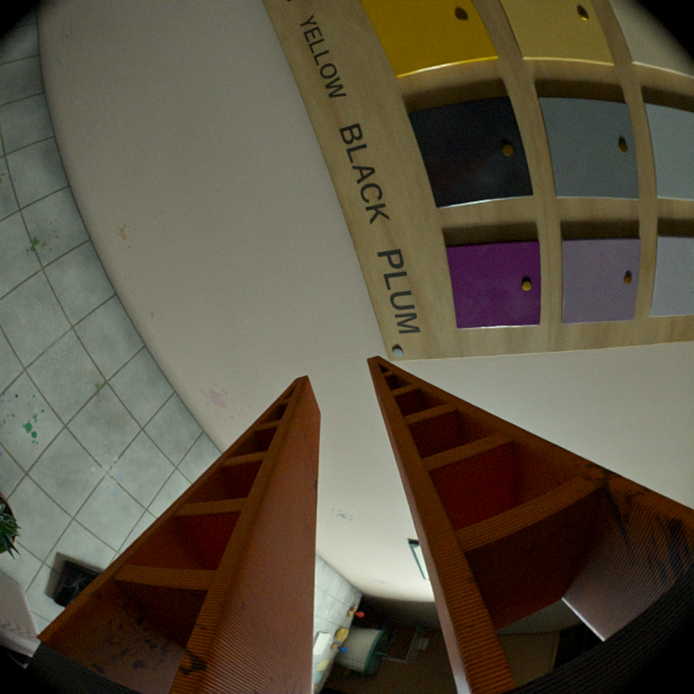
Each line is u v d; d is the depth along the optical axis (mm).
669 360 191
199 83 202
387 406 57
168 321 410
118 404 417
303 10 137
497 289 219
